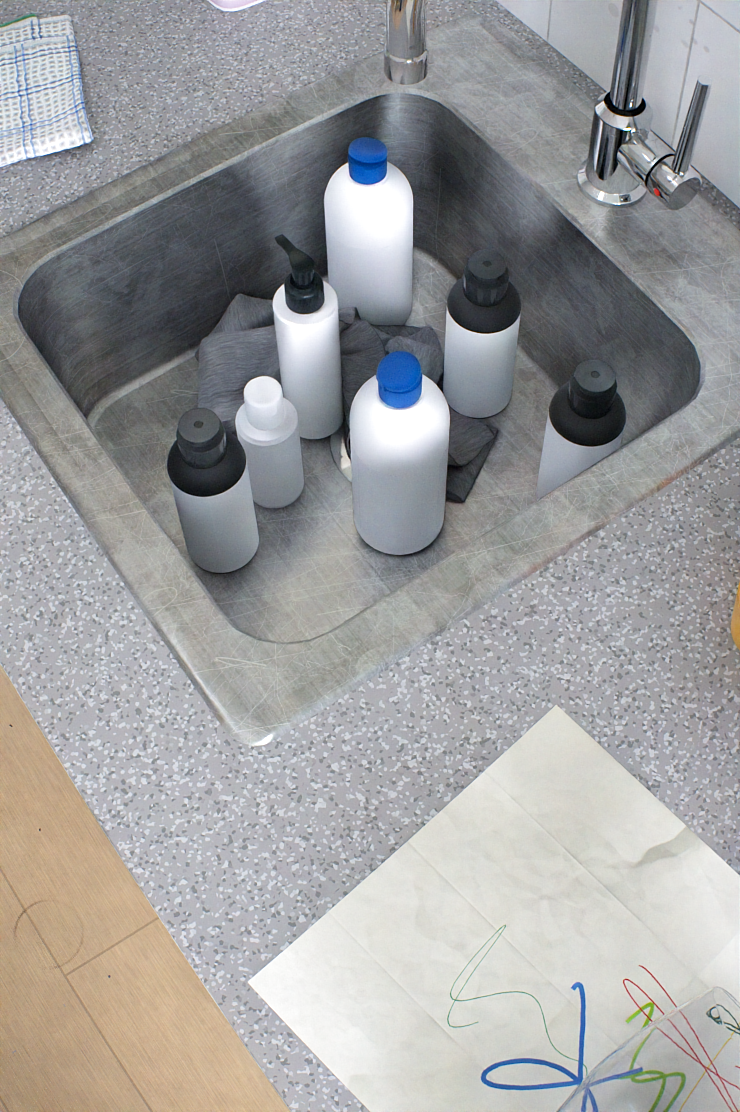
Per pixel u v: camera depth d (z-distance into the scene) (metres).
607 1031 0.717
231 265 1.110
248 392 0.981
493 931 0.747
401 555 1.057
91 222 1.000
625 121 0.930
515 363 1.141
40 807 1.730
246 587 1.047
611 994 0.727
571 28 1.050
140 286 1.066
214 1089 1.554
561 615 0.839
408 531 1.022
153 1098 1.549
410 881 0.762
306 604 1.039
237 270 1.118
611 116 0.932
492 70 1.071
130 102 1.067
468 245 1.137
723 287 0.957
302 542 1.064
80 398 1.105
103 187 1.016
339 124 1.064
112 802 0.789
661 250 0.975
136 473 1.098
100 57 1.097
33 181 1.028
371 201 1.025
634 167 0.943
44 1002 1.607
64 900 1.670
